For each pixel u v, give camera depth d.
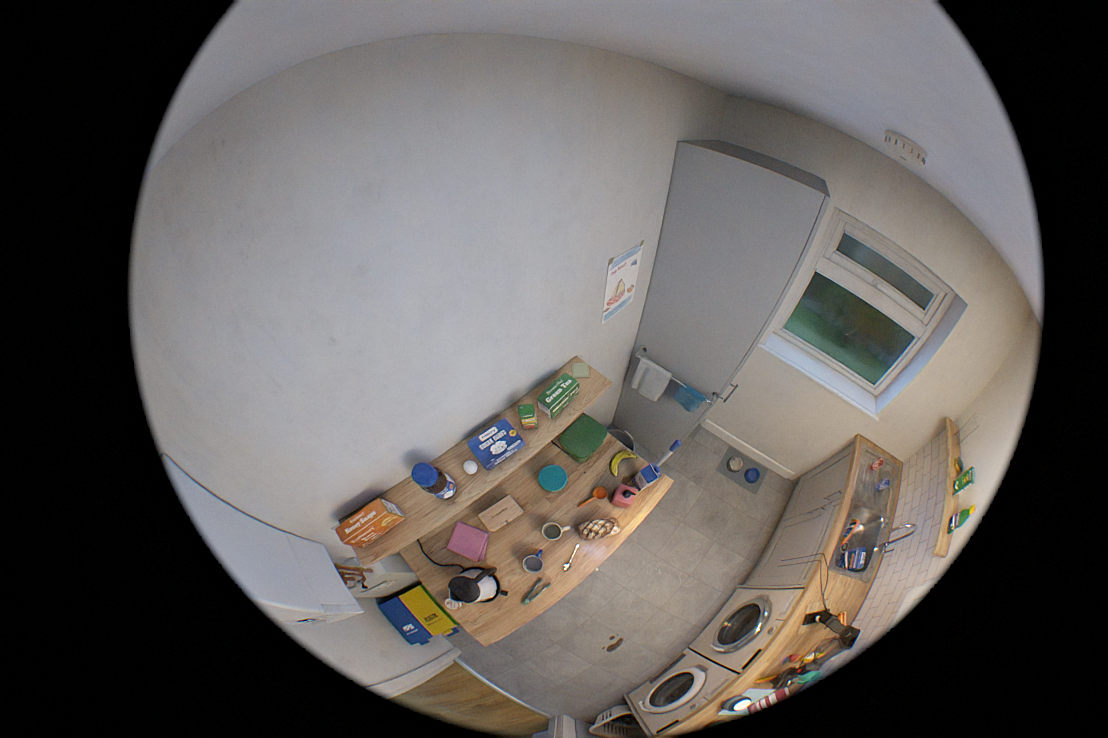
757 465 1.855
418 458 0.648
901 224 0.688
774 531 1.346
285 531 0.246
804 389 1.391
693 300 1.170
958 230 0.415
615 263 0.969
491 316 0.648
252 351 0.222
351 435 0.440
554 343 0.923
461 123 0.378
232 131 0.097
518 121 0.452
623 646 0.742
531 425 0.809
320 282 0.309
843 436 1.229
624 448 1.240
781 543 1.083
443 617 0.611
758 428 1.780
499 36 0.324
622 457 1.182
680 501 1.689
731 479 1.788
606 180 0.726
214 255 0.134
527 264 0.660
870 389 1.144
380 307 0.417
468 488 0.651
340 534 0.348
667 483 1.091
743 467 1.860
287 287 0.262
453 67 0.310
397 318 0.454
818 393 1.320
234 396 0.186
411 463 0.632
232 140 0.103
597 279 0.936
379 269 0.389
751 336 1.031
